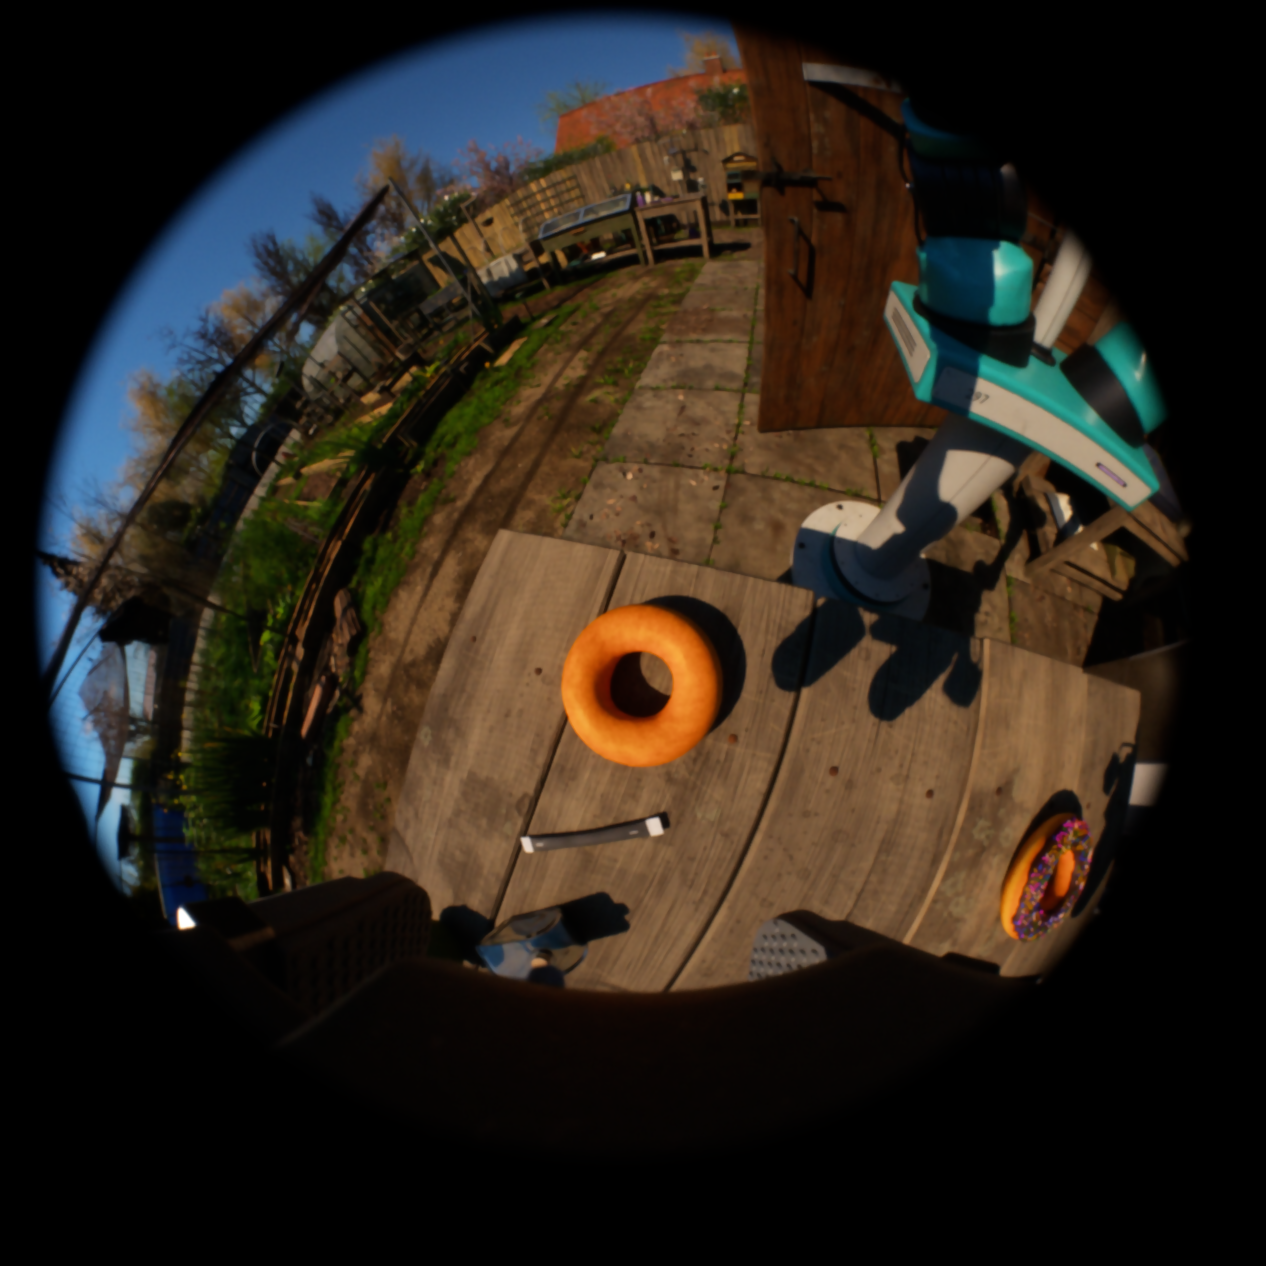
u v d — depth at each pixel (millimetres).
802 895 113
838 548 762
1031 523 582
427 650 1296
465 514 1563
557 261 3009
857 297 515
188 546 4787
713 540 1055
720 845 143
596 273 2955
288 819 1272
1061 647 409
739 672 180
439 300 3456
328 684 1430
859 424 988
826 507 906
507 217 3442
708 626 197
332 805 1174
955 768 106
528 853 172
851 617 167
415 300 4449
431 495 1742
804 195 295
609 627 184
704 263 2218
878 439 966
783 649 176
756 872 129
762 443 1133
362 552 1878
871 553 659
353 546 1971
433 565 1498
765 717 165
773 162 234
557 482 1404
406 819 208
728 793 155
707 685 156
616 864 155
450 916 160
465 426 1929
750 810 146
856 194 237
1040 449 138
